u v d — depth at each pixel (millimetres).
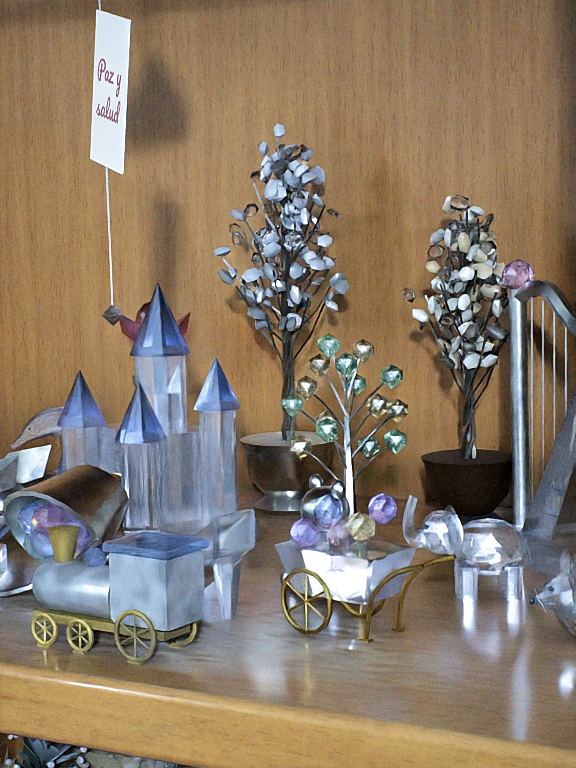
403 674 571
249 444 838
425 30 846
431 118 849
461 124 842
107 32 598
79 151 955
